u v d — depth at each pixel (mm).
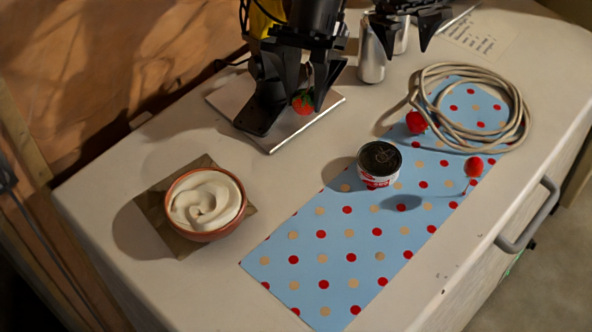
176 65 1200
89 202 961
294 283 861
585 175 1676
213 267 881
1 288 1791
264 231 920
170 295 851
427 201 949
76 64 997
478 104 1087
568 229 1901
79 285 1343
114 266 885
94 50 1018
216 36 1244
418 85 1113
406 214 934
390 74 1143
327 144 1031
